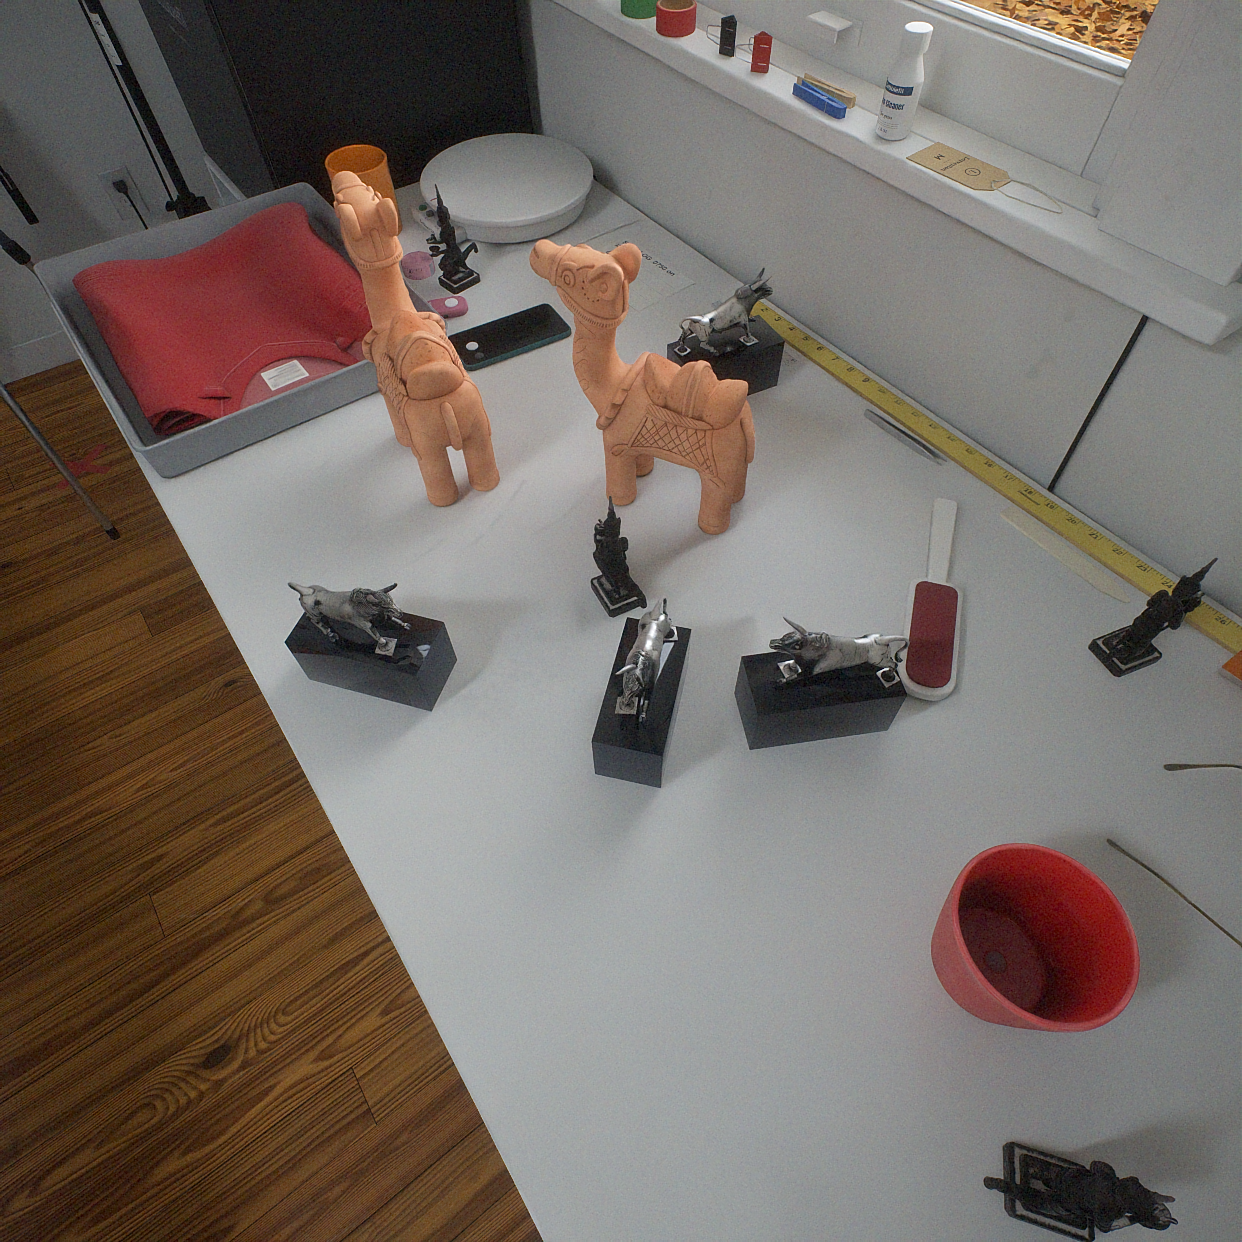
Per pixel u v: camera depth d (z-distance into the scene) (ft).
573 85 3.906
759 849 2.011
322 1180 3.694
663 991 1.825
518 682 2.311
